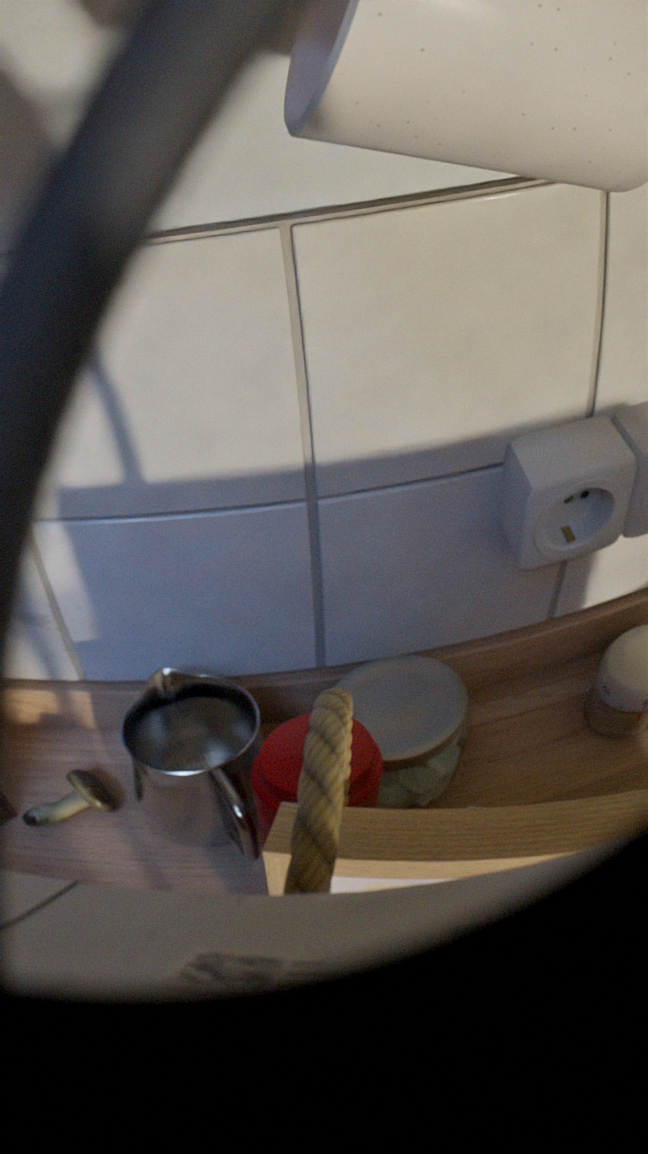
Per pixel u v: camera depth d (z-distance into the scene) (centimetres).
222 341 34.5
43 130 34.3
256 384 34.8
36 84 33.8
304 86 20.3
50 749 40.4
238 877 27.8
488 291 32.5
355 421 34.7
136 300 34.5
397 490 35.5
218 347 34.6
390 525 36.0
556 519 32.2
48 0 32.9
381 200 33.3
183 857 30.0
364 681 34.0
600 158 15.4
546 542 30.7
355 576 37.1
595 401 33.3
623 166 15.5
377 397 34.3
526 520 30.5
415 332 33.3
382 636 38.2
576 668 36.3
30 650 41.3
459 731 29.2
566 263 31.7
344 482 35.6
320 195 33.6
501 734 33.4
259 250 33.3
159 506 37.1
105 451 36.6
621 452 29.9
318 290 33.4
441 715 29.9
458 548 36.0
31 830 33.1
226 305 34.0
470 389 33.7
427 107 15.1
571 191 30.9
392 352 33.7
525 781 28.9
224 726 36.9
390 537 36.2
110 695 40.7
